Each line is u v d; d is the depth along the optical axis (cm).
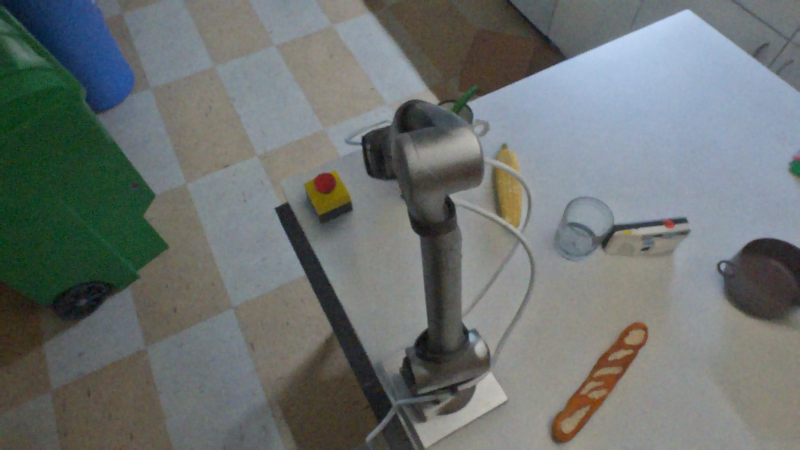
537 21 232.7
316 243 96.3
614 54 120.3
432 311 61.2
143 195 168.1
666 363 83.2
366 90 232.1
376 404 81.3
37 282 154.9
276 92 232.8
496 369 83.3
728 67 117.1
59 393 165.8
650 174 102.4
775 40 142.7
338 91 232.2
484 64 222.7
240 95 232.4
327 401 162.3
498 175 99.0
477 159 45.0
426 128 46.7
